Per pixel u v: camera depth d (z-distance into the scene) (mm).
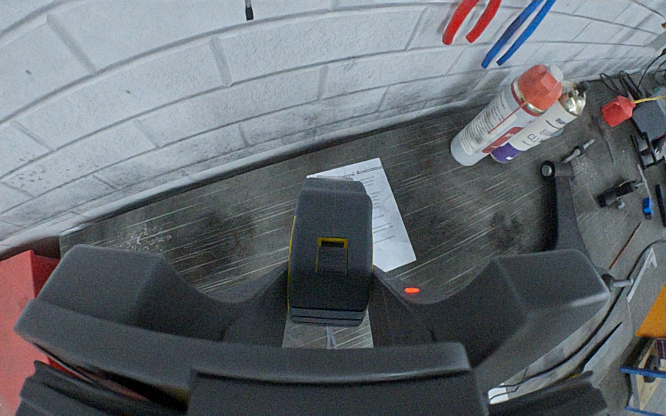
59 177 260
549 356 394
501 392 351
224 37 214
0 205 227
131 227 367
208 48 217
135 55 185
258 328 78
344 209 126
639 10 367
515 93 317
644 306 461
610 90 715
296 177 435
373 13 252
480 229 455
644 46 612
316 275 112
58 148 220
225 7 186
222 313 54
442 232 442
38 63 134
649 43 598
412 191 457
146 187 392
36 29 112
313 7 221
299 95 344
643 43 580
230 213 401
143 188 390
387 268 410
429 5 262
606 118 634
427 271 418
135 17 155
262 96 316
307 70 304
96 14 134
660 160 557
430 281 413
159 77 220
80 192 312
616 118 605
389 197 447
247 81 281
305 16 228
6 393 205
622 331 430
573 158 556
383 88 403
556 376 382
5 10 86
